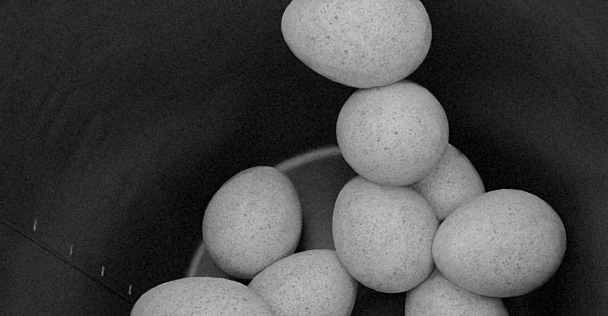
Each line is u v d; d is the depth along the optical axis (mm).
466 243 387
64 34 343
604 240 371
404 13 375
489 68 429
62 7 336
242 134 479
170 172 446
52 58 341
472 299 413
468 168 456
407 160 389
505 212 393
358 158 397
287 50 445
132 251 424
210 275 478
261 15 419
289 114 488
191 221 481
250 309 375
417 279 407
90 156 379
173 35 396
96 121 378
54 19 335
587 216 396
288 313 409
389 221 398
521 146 449
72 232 367
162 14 383
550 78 395
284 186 458
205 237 443
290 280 415
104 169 391
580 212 405
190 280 384
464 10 408
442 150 401
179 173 453
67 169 363
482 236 387
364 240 398
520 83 418
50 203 351
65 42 345
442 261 393
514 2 384
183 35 400
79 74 358
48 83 342
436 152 396
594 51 356
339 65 380
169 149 437
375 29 370
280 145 506
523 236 389
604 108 362
